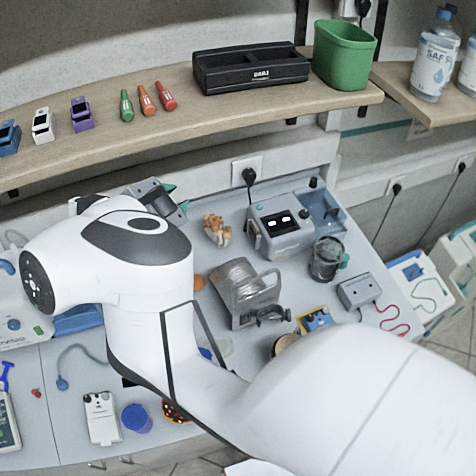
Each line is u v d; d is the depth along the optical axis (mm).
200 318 350
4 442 613
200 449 1117
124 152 573
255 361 787
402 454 130
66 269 320
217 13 698
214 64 652
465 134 1346
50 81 683
